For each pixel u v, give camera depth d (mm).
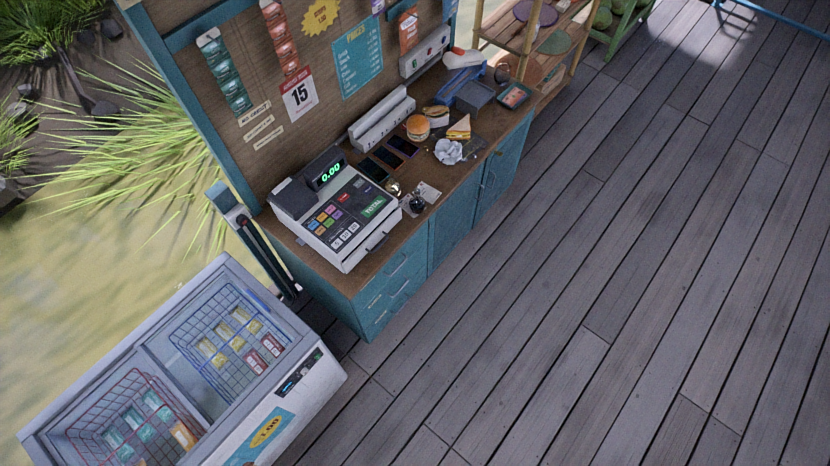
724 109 3329
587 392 2331
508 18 2489
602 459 2172
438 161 1986
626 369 2388
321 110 1824
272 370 1587
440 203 1879
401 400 2319
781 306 2553
